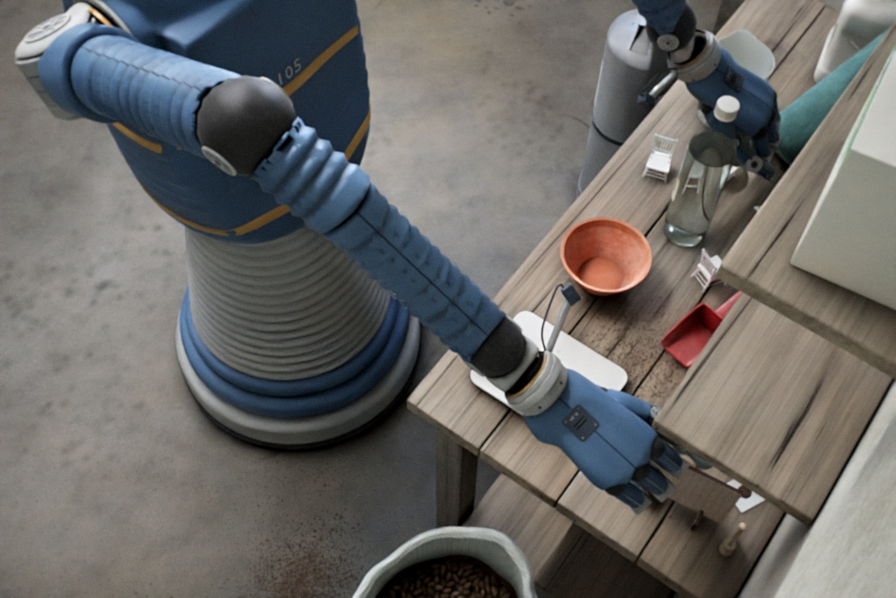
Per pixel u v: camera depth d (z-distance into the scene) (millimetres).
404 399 2498
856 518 859
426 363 2552
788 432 1189
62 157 2871
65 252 2700
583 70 3106
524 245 2753
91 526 2307
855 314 887
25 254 2694
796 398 1213
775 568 1239
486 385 1651
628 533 1544
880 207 808
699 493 1490
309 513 2337
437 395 1659
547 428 1305
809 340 1256
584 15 3234
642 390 1674
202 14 1451
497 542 1613
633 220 1859
